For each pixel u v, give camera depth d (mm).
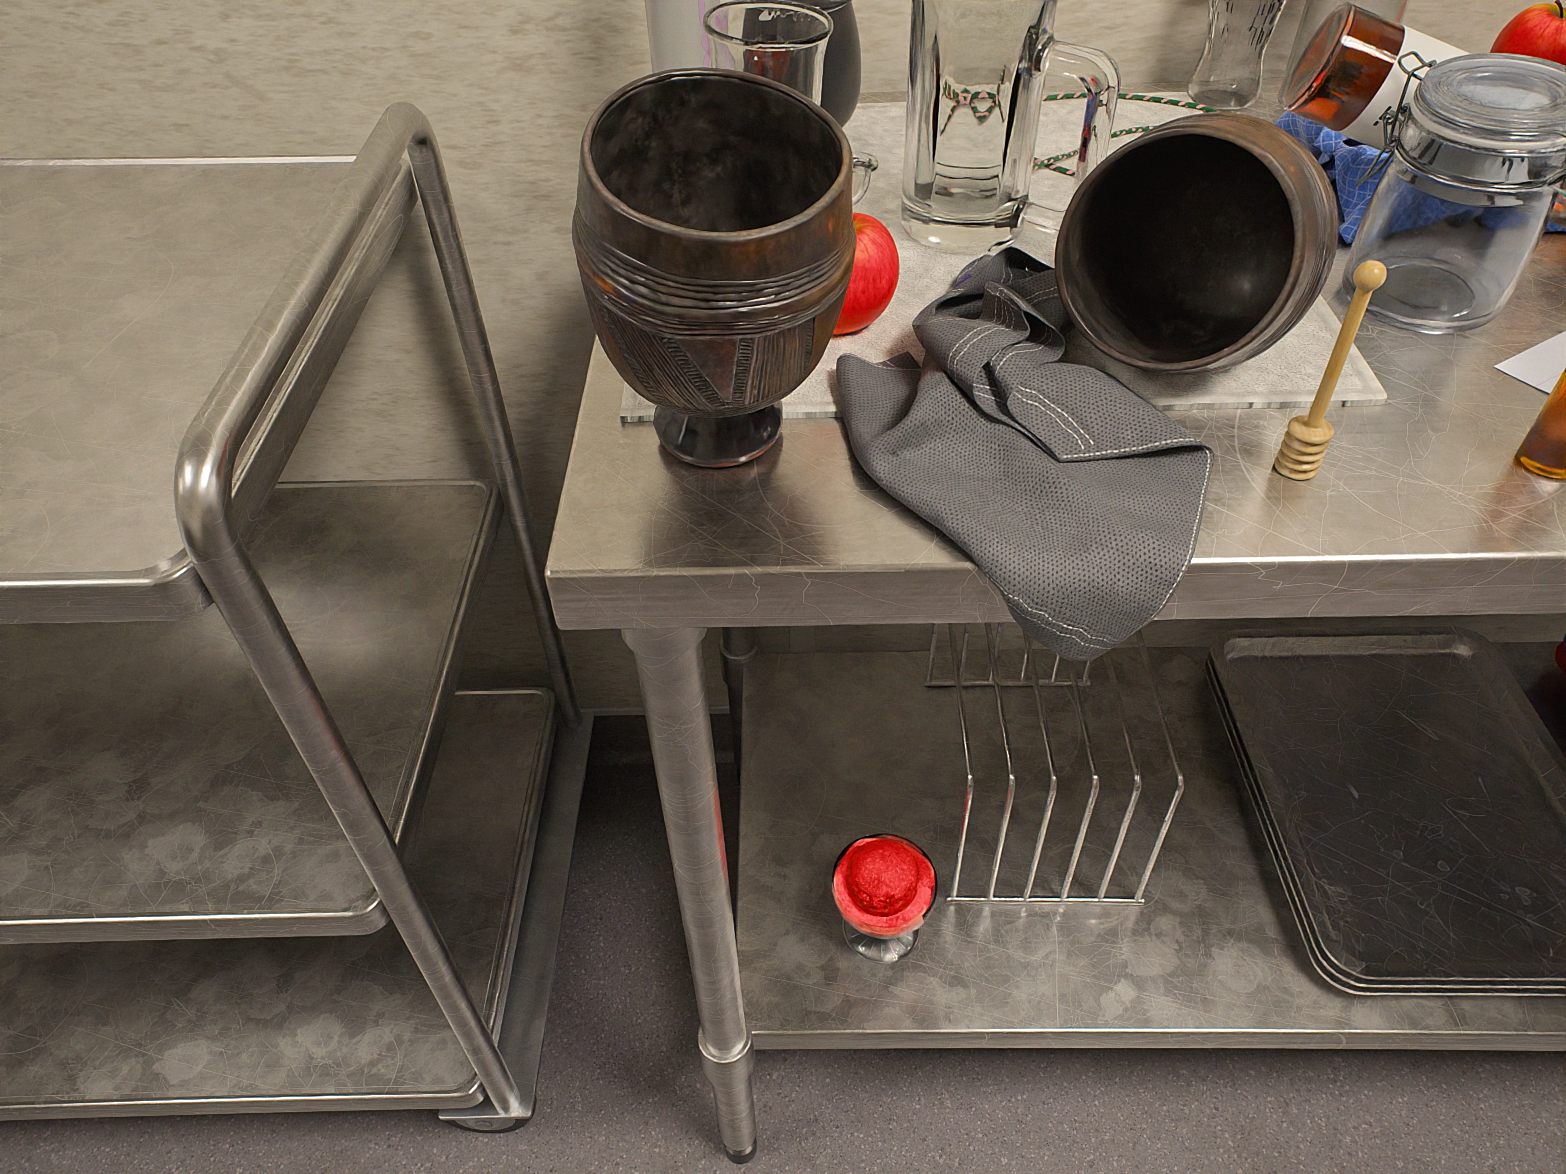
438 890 1185
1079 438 551
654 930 1349
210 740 911
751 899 1079
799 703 1250
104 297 754
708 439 549
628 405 594
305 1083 1048
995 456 547
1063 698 1244
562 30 870
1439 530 513
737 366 472
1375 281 470
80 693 951
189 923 801
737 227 545
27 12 866
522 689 1375
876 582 512
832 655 1299
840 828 1133
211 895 811
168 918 799
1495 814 1091
